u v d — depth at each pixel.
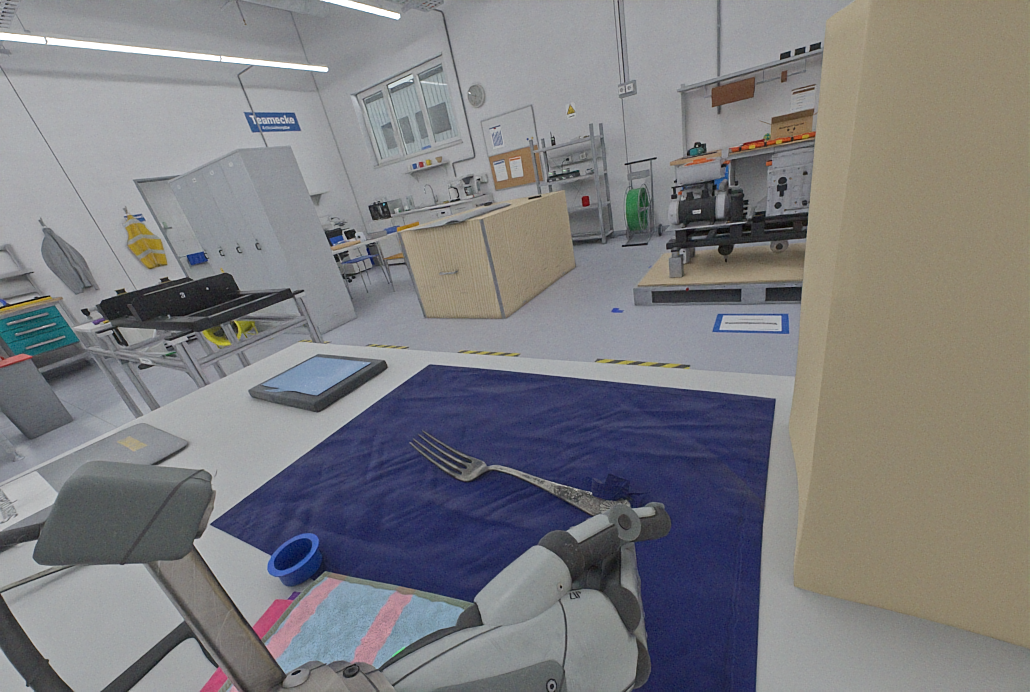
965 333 0.130
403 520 0.298
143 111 5.387
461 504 0.301
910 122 0.115
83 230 4.967
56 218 4.776
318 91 7.412
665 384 0.396
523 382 0.457
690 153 4.523
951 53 0.106
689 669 0.180
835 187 0.208
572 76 5.206
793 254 2.969
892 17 0.108
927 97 0.111
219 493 0.379
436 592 0.239
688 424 0.333
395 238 7.250
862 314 0.141
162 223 7.622
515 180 6.234
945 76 0.108
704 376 0.395
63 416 3.228
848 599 0.193
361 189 7.976
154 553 0.087
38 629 0.275
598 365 0.460
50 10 4.665
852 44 0.182
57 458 0.526
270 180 3.666
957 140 0.112
